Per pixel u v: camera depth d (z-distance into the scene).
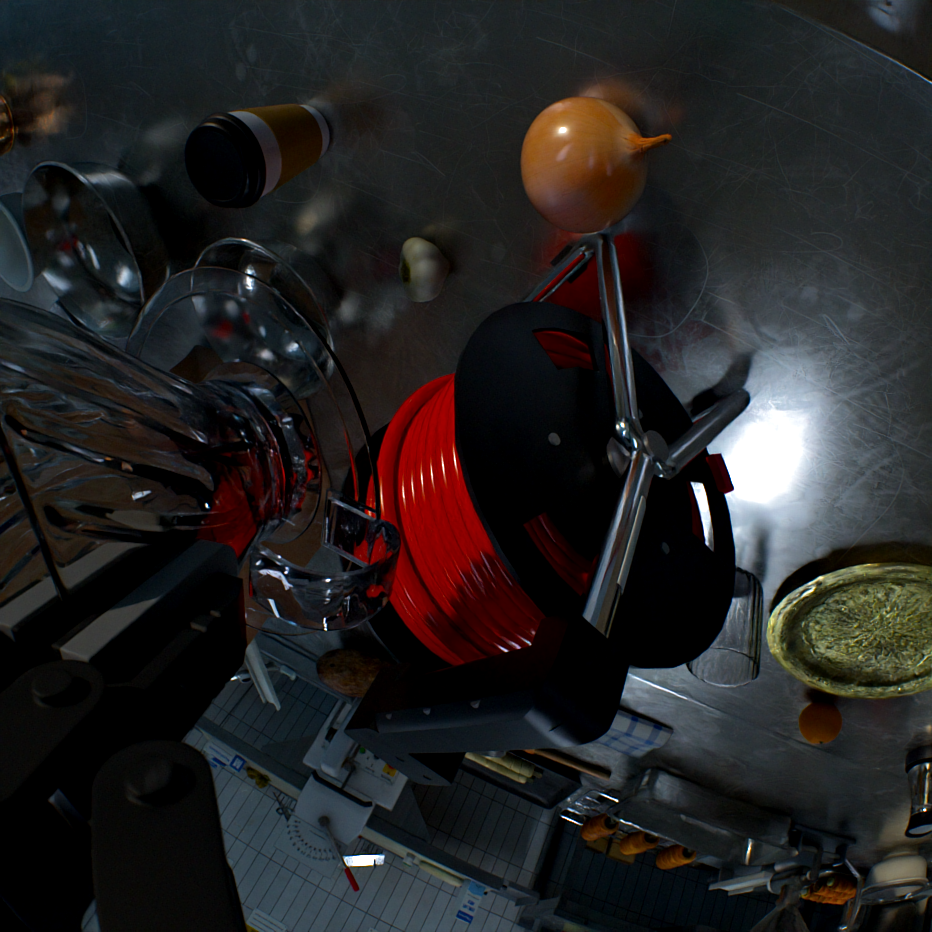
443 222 0.419
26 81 0.480
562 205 0.299
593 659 0.185
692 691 0.681
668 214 0.348
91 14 0.399
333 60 0.366
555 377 0.283
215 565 0.091
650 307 0.395
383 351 0.531
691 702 0.698
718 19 0.261
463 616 0.264
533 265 0.412
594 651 0.187
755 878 0.903
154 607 0.075
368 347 0.535
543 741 0.182
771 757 0.711
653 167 0.333
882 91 0.243
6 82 0.491
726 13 0.257
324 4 0.339
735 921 2.700
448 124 0.368
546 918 2.358
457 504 0.244
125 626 0.069
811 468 0.417
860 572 0.439
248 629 0.615
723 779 0.807
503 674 0.195
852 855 0.841
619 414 0.270
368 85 0.370
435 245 0.435
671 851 1.001
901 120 0.247
